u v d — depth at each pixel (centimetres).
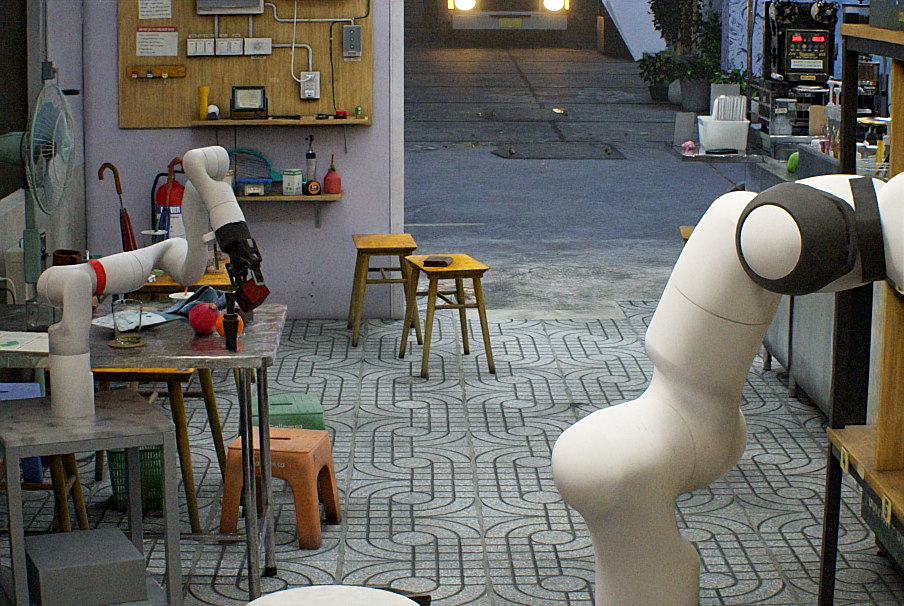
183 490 554.0
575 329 804.8
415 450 603.0
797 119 824.7
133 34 798.6
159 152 810.5
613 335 791.8
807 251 156.4
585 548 500.1
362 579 474.1
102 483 560.0
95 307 454.1
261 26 799.6
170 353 406.7
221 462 558.8
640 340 781.2
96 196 813.4
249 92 791.6
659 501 177.9
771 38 819.0
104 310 457.5
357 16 799.9
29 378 688.6
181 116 806.1
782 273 158.2
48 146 572.1
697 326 172.3
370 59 803.6
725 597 458.8
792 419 643.0
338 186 805.5
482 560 490.1
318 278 823.1
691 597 184.3
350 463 586.7
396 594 291.4
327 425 635.4
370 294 825.1
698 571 185.2
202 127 808.9
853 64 304.6
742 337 172.6
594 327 809.3
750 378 708.3
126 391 412.4
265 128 809.8
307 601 285.7
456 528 518.6
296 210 817.0
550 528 518.5
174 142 809.8
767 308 172.0
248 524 415.7
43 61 713.0
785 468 579.2
